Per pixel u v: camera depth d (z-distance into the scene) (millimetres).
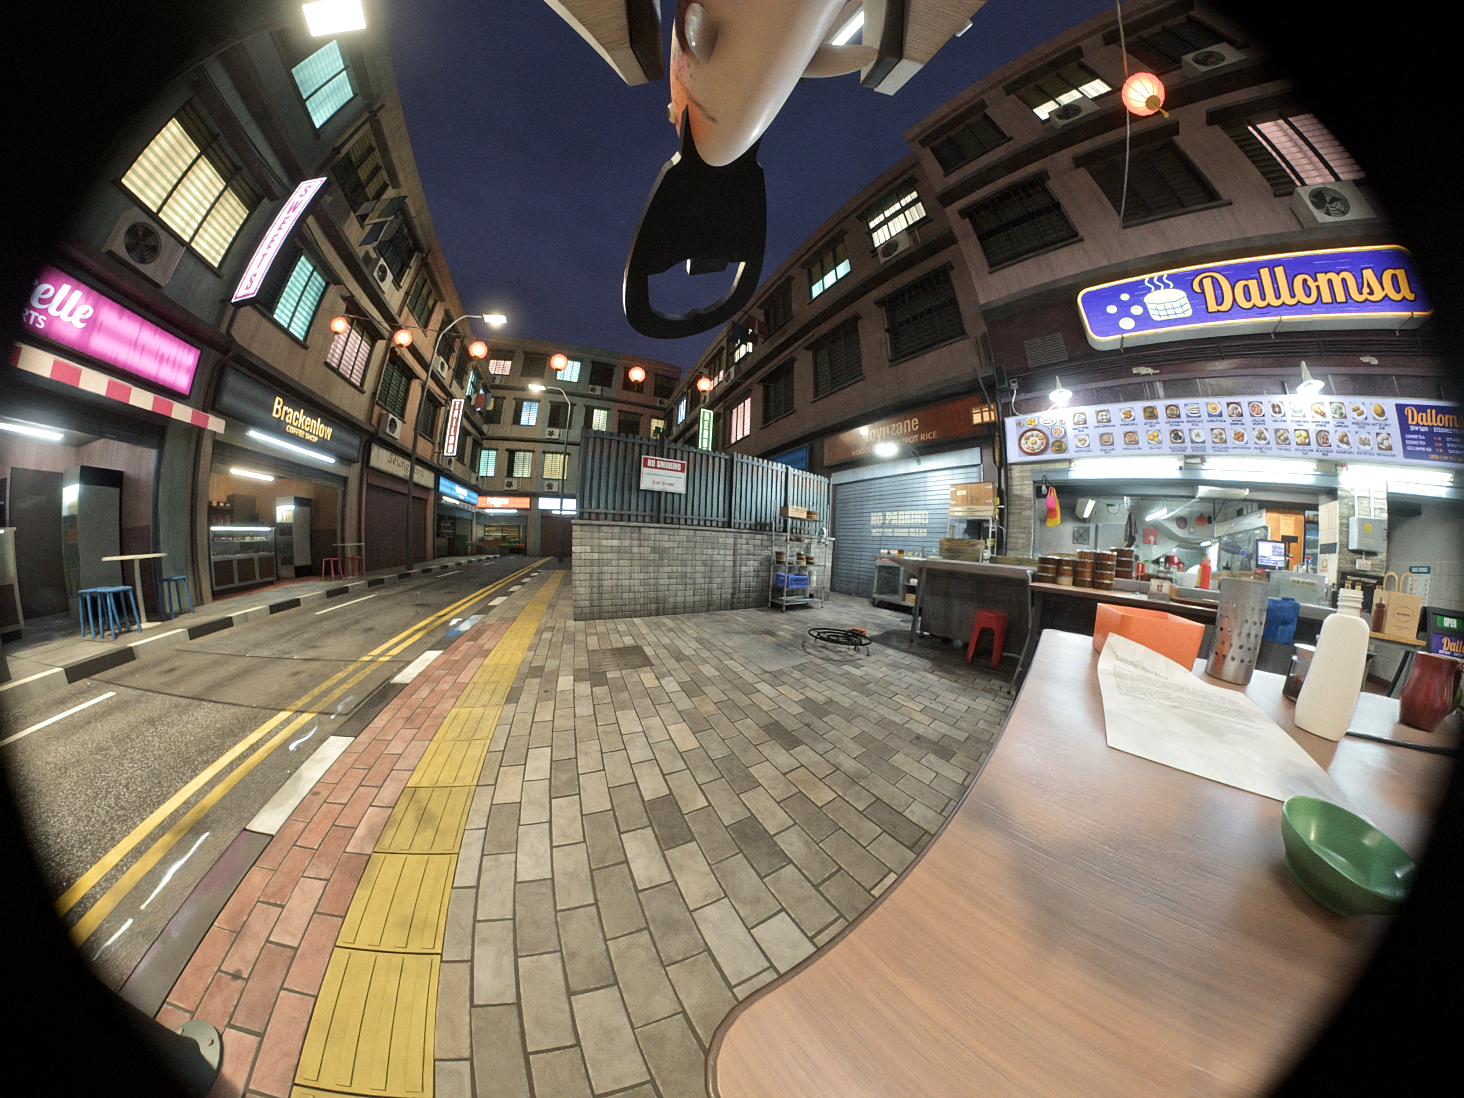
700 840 669
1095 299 1119
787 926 407
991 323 2526
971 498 3018
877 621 3412
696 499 3543
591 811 722
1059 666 222
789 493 4205
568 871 496
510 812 628
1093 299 1140
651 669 1889
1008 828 72
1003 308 2190
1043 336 1961
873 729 1232
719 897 491
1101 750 89
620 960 301
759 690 1672
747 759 1058
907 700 1482
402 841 365
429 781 610
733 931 399
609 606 3052
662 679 1746
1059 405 2049
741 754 1089
